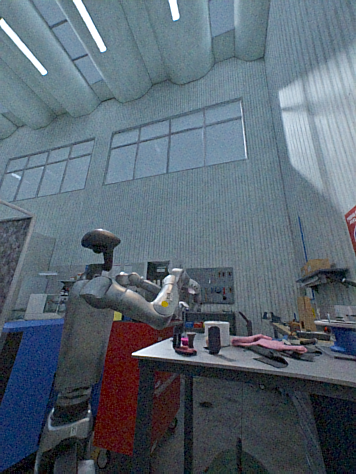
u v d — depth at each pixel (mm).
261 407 2228
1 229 1580
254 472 777
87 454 625
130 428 1364
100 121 6526
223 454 853
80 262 4896
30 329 1441
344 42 1701
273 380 605
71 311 555
